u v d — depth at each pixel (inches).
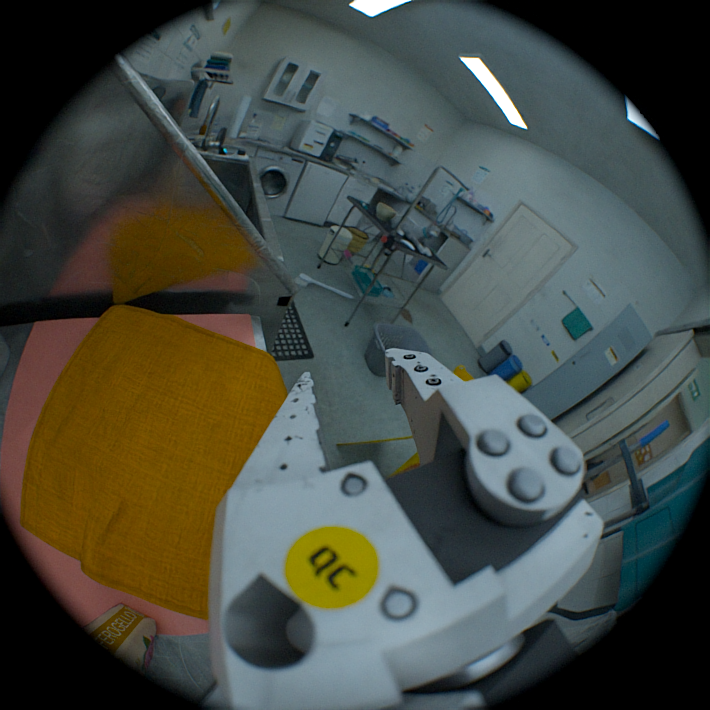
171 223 6.83
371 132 93.18
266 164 78.98
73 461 3.66
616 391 39.36
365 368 66.07
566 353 74.27
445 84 59.40
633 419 28.61
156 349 7.98
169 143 4.20
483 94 50.24
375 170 116.48
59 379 4.57
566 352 74.26
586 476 15.68
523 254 87.11
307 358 58.53
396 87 68.74
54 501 2.36
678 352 16.39
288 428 2.40
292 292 12.94
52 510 2.11
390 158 110.96
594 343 52.60
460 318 121.98
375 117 81.41
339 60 50.49
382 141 99.63
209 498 6.07
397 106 80.09
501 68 25.34
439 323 109.31
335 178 94.74
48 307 5.11
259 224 17.41
